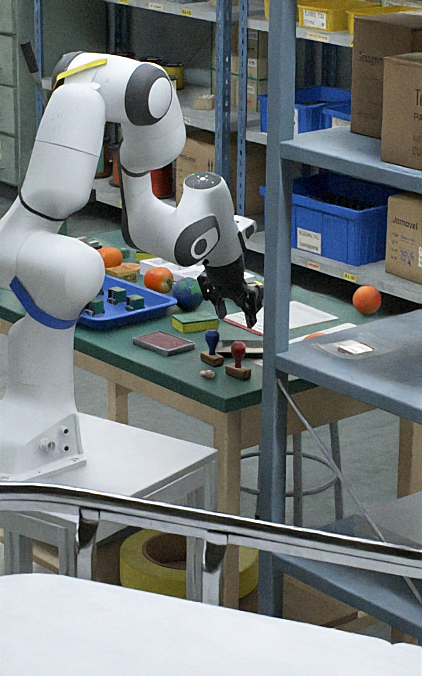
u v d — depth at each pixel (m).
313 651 1.672
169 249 3.441
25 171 7.972
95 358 3.829
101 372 3.822
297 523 4.499
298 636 1.702
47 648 1.673
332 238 6.626
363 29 3.227
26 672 1.630
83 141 3.074
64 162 3.067
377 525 3.435
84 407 5.648
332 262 6.616
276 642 1.688
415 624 3.187
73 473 3.139
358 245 6.542
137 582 3.937
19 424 3.116
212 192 3.452
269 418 3.383
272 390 3.362
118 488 3.079
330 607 3.923
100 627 1.713
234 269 3.577
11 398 3.154
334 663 1.651
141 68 3.123
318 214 6.654
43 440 3.122
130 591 1.805
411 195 6.429
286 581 4.040
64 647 1.675
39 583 1.803
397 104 3.027
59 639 1.689
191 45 7.676
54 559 4.135
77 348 3.820
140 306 3.950
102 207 8.006
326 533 1.830
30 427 3.115
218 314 3.705
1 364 6.021
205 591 1.872
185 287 3.962
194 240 3.431
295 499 4.487
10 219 3.103
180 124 3.298
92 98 3.084
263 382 3.377
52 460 3.153
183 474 3.172
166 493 3.144
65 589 1.791
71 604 1.757
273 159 3.242
